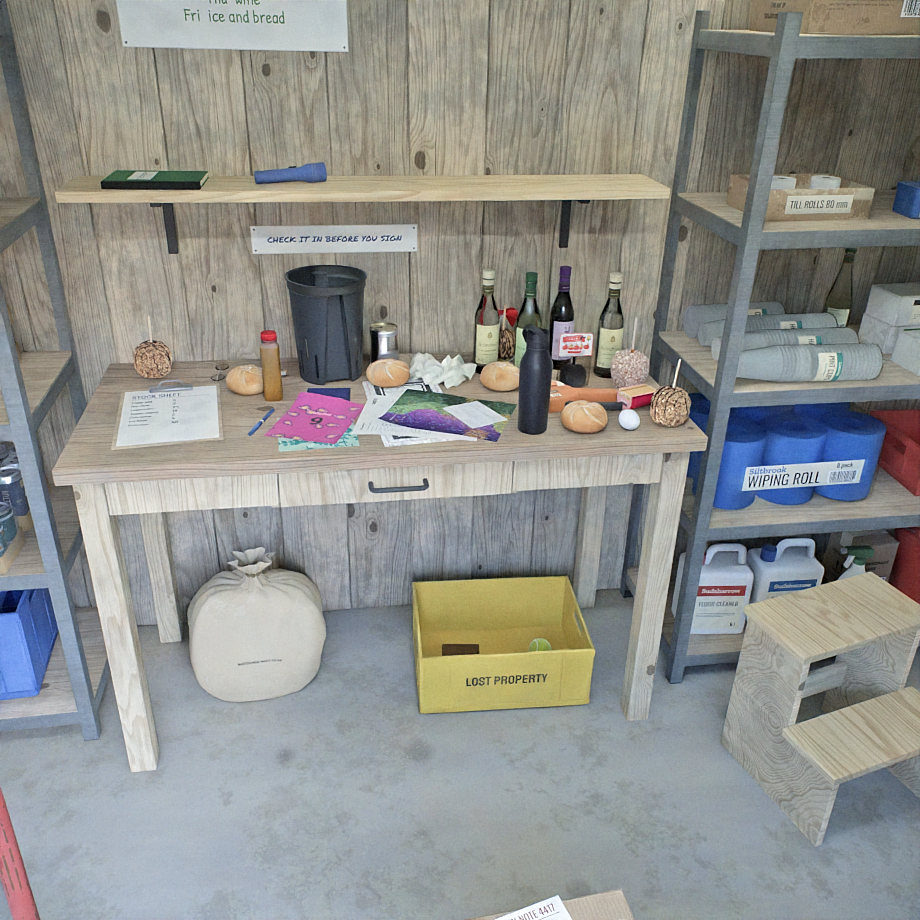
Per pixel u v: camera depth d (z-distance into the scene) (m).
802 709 2.429
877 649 2.205
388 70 2.079
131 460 1.805
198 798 2.115
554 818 2.083
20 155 2.042
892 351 2.349
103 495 1.825
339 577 2.716
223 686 2.338
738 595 2.478
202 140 2.086
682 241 2.388
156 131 2.062
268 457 1.830
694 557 2.305
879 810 2.130
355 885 1.916
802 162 2.340
